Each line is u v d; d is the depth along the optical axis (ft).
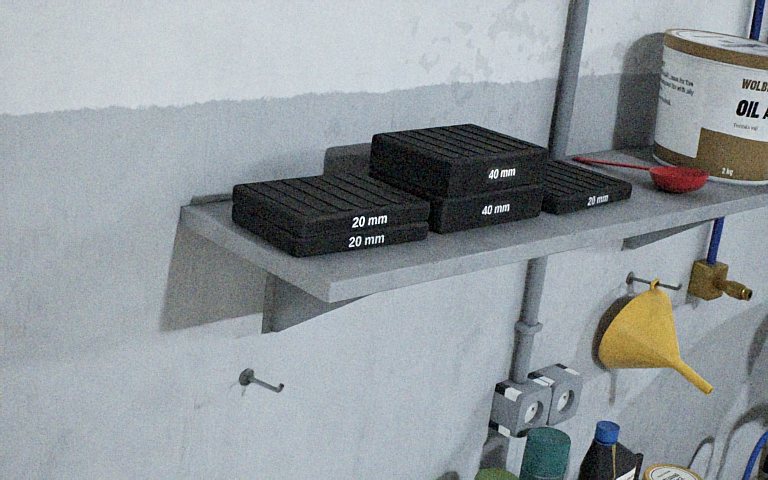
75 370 3.851
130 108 3.679
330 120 4.267
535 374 5.627
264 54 3.969
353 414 4.868
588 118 5.315
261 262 3.633
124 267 3.858
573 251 5.565
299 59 4.079
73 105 3.534
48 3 3.362
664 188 4.828
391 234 3.764
